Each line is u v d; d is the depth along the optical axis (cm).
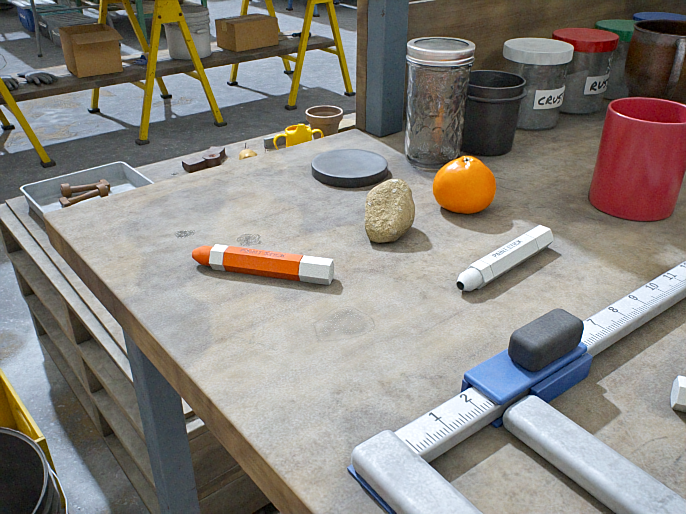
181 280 52.5
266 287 51.7
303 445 37.3
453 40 69.5
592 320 45.1
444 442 35.6
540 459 36.5
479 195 60.6
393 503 32.5
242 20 359.9
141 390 71.0
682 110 61.8
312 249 57.0
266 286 51.8
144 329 47.4
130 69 325.4
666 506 31.7
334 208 64.1
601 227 60.8
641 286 52.0
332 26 365.7
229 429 39.6
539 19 97.2
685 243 58.2
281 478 35.5
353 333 46.5
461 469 35.8
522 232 59.9
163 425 73.5
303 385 41.7
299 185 68.8
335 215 62.8
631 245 57.9
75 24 482.7
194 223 61.2
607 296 50.8
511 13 92.5
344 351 44.7
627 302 47.1
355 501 33.9
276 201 65.4
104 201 65.2
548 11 97.8
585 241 58.5
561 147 78.9
